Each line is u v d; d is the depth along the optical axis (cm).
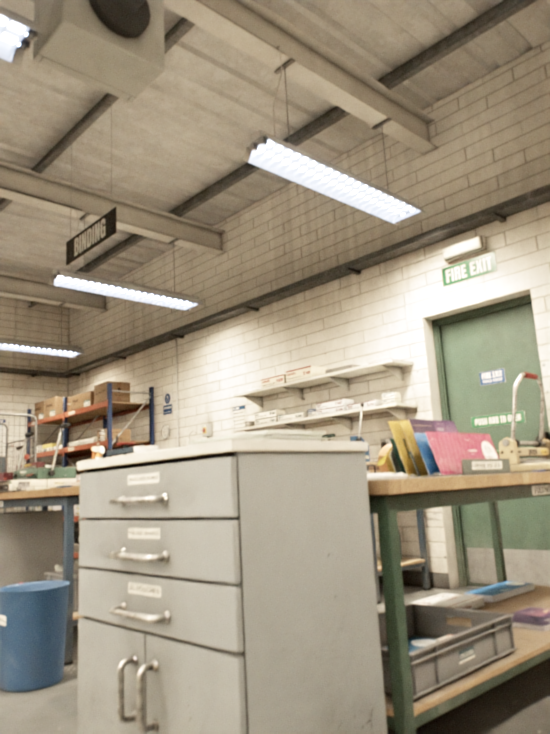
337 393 549.2
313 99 490.0
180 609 140.9
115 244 751.4
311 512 146.5
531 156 437.6
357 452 162.0
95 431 873.3
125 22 280.4
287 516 141.0
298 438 153.5
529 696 224.8
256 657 128.0
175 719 138.4
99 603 167.9
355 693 145.8
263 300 611.5
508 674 191.7
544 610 255.2
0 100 470.9
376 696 150.5
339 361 551.5
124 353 807.2
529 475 218.0
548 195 413.9
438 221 489.2
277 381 569.4
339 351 552.2
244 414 639.0
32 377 916.4
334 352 556.5
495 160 457.9
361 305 538.9
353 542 154.7
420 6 403.3
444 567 456.3
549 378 413.3
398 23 413.5
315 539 145.8
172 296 622.8
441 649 175.7
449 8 402.7
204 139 537.5
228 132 528.9
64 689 262.2
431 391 481.6
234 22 355.0
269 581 134.0
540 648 207.8
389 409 479.1
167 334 729.7
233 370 659.7
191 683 135.4
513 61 455.0
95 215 582.8
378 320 523.5
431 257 490.9
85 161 562.6
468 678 179.5
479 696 227.5
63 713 232.9
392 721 158.0
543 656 208.6
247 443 135.6
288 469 143.8
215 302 695.1
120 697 147.6
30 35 263.9
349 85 435.3
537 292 425.0
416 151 511.5
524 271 433.3
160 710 142.8
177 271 758.3
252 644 127.9
